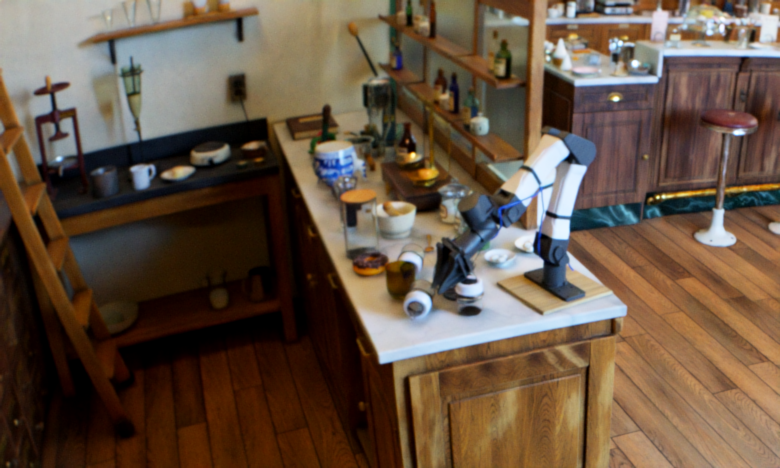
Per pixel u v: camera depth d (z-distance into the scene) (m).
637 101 4.728
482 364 2.118
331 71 3.541
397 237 2.495
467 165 3.013
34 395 2.826
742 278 4.703
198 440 3.093
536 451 2.367
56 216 2.760
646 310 4.276
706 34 7.087
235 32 3.192
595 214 5.033
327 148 2.777
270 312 3.622
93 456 2.936
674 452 3.342
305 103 3.562
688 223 5.300
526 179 2.006
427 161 2.899
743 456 3.366
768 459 3.367
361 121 3.565
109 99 3.032
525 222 2.604
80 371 3.400
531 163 2.016
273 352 3.658
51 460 2.883
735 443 3.431
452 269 1.958
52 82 2.836
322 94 3.581
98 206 2.871
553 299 2.225
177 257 3.617
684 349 3.995
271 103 3.472
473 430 2.217
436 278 1.993
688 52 4.670
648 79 4.651
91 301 2.942
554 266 2.230
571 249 4.807
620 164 4.915
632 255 4.811
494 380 2.164
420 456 2.170
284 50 3.364
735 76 5.046
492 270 2.361
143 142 3.204
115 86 3.016
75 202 2.849
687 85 4.910
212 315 3.527
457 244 1.962
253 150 3.253
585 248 4.835
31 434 2.687
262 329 3.817
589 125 4.673
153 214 3.052
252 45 3.269
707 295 4.482
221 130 3.383
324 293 2.991
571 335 2.232
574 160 2.084
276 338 3.759
